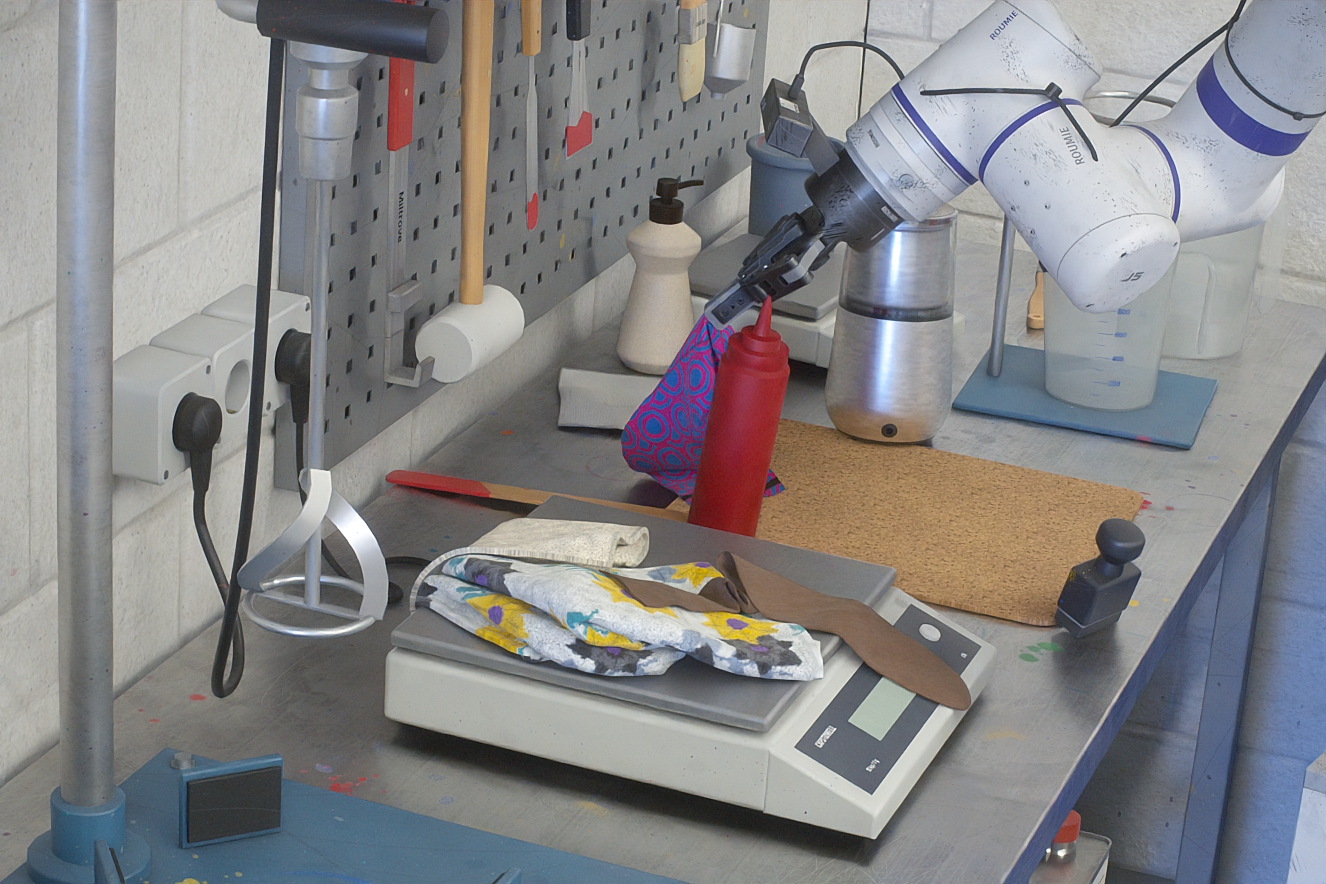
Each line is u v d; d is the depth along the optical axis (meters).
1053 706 2.326
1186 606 2.568
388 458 2.671
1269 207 2.536
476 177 2.522
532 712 2.165
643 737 2.139
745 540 2.376
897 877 2.075
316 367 1.802
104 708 1.938
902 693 2.230
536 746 2.173
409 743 2.207
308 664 2.311
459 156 2.629
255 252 2.363
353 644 2.347
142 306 2.214
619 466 2.701
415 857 2.034
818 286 2.973
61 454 1.875
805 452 2.746
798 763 2.105
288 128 2.361
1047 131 2.426
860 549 2.560
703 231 3.320
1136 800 3.924
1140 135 2.461
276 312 2.301
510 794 2.148
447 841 2.057
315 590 1.854
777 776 2.110
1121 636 2.447
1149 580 2.551
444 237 2.633
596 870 2.035
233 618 2.031
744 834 2.117
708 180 3.233
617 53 2.923
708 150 3.215
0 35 1.971
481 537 2.331
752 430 2.488
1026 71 2.450
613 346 2.973
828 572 2.332
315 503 1.818
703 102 3.173
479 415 2.841
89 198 1.812
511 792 2.151
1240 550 3.276
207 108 2.246
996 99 2.447
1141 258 2.403
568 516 2.396
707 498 2.519
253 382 1.915
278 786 2.033
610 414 2.775
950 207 2.758
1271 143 2.443
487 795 2.144
